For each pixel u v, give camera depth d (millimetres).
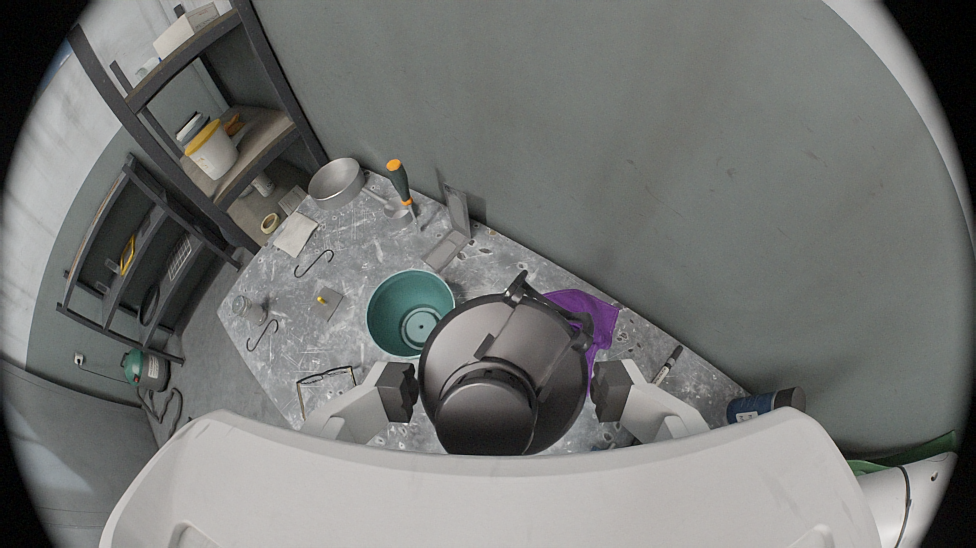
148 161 806
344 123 613
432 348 110
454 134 461
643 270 462
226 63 572
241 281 632
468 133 441
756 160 186
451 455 56
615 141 301
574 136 333
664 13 133
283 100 568
